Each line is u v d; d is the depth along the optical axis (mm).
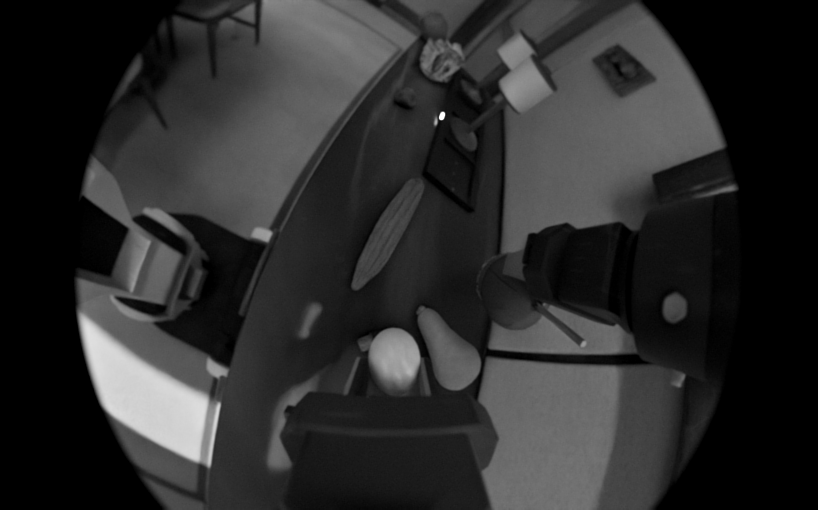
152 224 225
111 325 398
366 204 294
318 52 1216
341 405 98
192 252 358
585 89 343
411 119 376
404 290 304
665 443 90
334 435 82
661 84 170
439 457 74
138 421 381
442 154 391
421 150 374
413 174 352
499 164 529
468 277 381
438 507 52
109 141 393
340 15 1399
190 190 718
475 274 393
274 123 998
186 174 706
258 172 929
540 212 377
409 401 104
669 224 57
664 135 175
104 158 384
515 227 422
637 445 116
